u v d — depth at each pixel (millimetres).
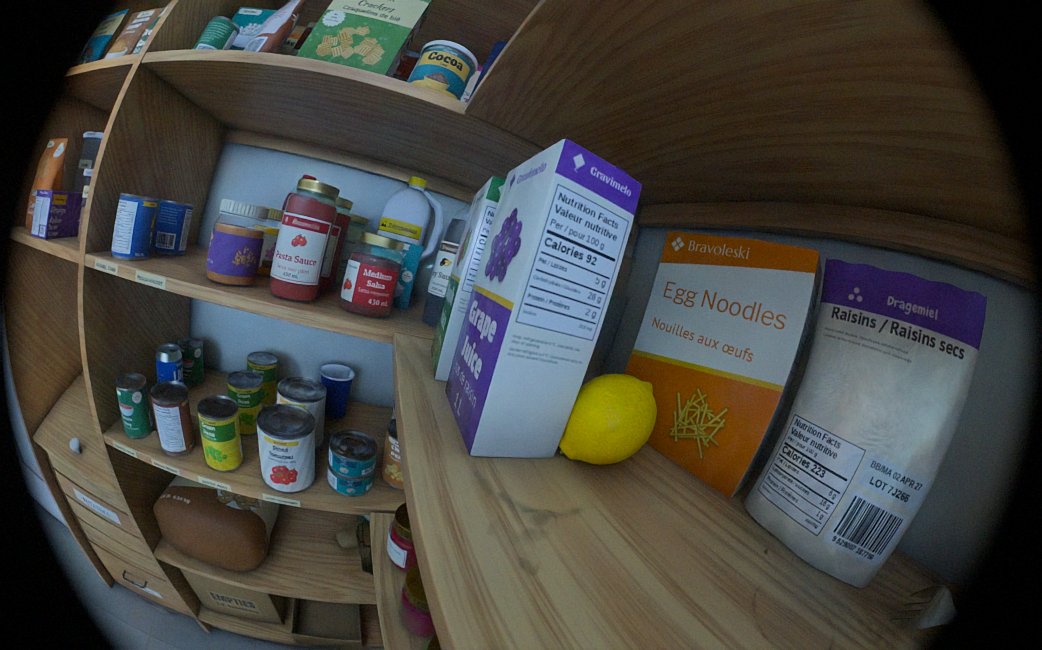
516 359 162
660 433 246
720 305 220
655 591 91
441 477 140
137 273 184
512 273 165
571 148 144
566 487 162
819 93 100
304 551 507
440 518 111
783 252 176
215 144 390
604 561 107
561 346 172
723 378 208
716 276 226
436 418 198
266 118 376
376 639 541
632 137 284
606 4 120
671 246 269
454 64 327
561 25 151
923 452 58
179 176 309
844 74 72
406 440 161
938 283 68
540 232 150
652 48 147
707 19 100
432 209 714
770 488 146
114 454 178
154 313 331
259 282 362
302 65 226
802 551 103
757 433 174
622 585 94
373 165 600
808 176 189
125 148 135
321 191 321
